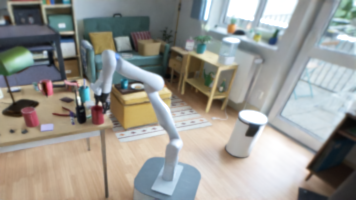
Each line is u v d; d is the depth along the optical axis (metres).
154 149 2.457
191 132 2.737
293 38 2.304
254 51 2.752
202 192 1.985
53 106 1.566
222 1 3.240
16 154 2.341
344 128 1.785
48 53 2.437
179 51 3.374
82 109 1.336
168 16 4.115
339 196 1.658
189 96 3.547
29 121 1.320
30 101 1.551
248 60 2.718
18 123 1.383
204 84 3.274
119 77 3.655
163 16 4.086
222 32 3.107
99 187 2.005
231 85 2.973
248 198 1.943
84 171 2.162
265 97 2.749
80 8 3.580
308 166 2.025
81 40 3.718
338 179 1.932
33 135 1.285
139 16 3.802
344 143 1.859
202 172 2.186
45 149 2.417
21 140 1.256
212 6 3.237
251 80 2.883
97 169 2.188
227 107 3.277
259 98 2.799
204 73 3.299
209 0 3.051
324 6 2.112
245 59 2.759
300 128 2.588
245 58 2.756
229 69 3.025
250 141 2.220
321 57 2.223
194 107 3.255
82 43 3.542
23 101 1.549
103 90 1.230
